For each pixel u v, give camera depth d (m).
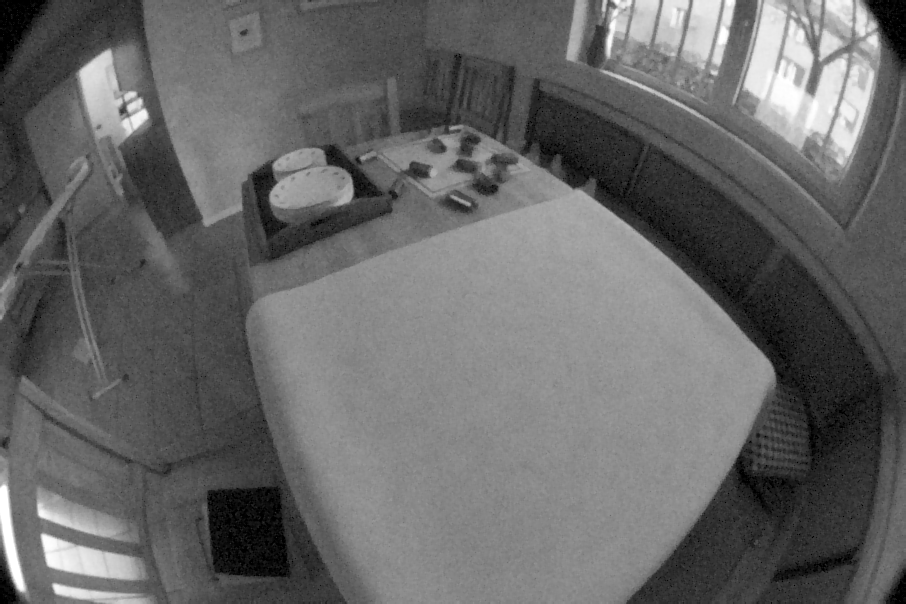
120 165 2.928
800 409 0.569
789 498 0.518
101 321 1.276
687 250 0.957
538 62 1.180
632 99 0.920
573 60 1.058
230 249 1.692
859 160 0.283
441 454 0.368
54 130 0.965
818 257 0.526
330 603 0.428
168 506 0.474
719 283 0.882
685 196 0.876
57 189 1.423
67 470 0.659
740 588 0.390
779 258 0.655
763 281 0.738
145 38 0.716
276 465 0.596
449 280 0.543
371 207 0.623
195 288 1.485
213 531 0.465
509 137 1.620
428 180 0.756
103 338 1.203
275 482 0.572
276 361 0.415
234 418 1.075
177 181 1.585
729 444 0.352
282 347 0.430
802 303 0.592
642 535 0.291
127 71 0.786
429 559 0.288
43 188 1.202
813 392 0.589
